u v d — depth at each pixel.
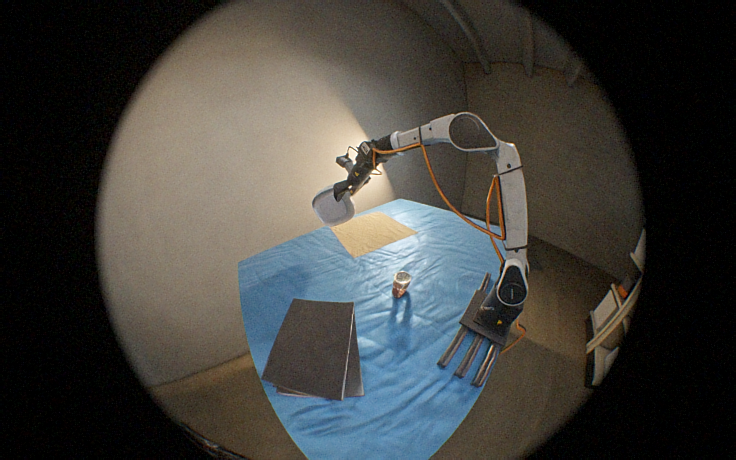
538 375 0.363
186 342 0.391
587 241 0.973
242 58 0.267
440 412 0.135
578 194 1.013
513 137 1.680
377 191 1.212
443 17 0.527
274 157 0.639
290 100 0.560
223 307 0.619
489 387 0.492
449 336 0.277
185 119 0.240
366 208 1.192
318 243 0.669
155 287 0.265
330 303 0.358
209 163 0.422
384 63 0.774
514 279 0.186
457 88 1.625
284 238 0.822
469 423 0.321
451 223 0.780
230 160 0.492
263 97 0.464
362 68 0.703
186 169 0.343
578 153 0.776
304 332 0.282
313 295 0.413
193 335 0.445
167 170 0.264
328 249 0.624
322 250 0.619
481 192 2.581
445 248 0.583
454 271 0.464
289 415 0.129
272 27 0.227
